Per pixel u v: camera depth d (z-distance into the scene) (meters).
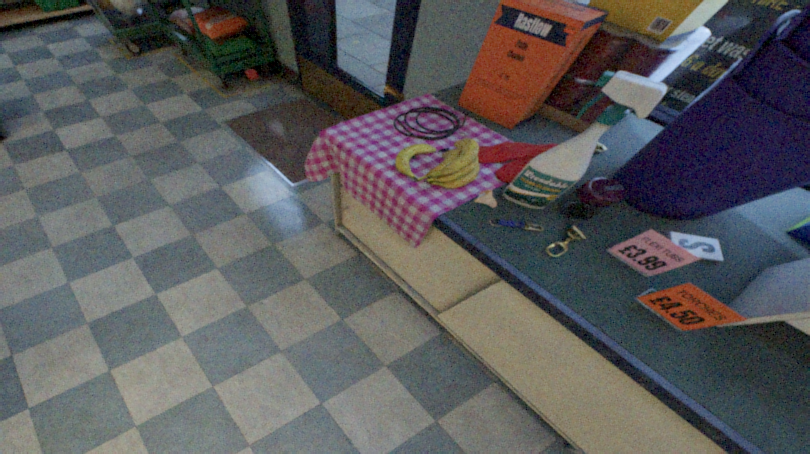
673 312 0.462
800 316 0.383
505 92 0.663
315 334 1.062
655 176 0.528
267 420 0.925
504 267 0.527
